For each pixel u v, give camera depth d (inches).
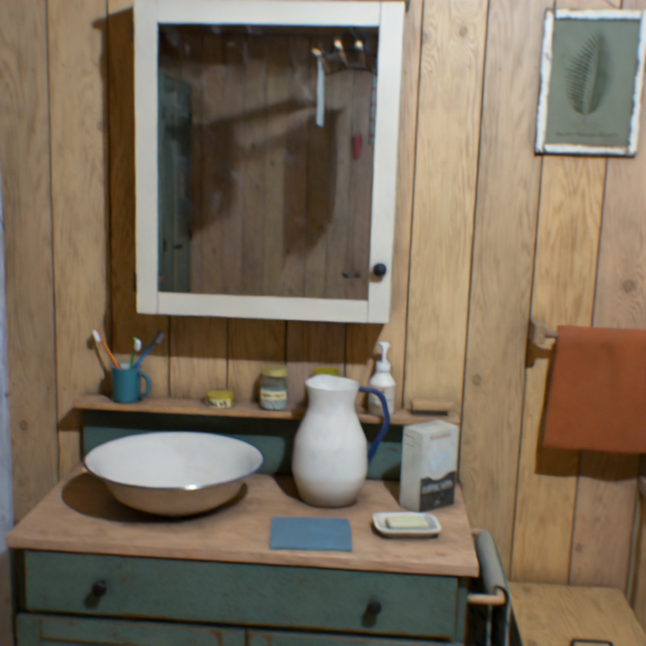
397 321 86.02
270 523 77.28
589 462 87.11
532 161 82.16
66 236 87.18
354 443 79.96
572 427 82.66
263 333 87.37
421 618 71.86
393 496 84.32
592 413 82.23
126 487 74.51
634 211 82.24
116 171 85.55
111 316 88.60
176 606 73.48
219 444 85.50
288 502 82.13
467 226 83.78
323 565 71.44
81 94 84.43
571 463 87.29
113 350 89.00
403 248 84.63
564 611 83.41
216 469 84.82
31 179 86.37
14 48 84.11
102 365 89.39
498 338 85.55
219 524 76.77
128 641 74.29
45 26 83.49
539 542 89.11
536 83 80.83
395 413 85.74
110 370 89.42
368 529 76.60
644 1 78.75
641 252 82.89
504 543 89.44
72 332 89.00
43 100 84.82
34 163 86.05
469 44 80.67
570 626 80.71
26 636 75.00
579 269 83.66
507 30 80.17
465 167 82.76
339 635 73.13
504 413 86.90
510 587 87.86
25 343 89.61
